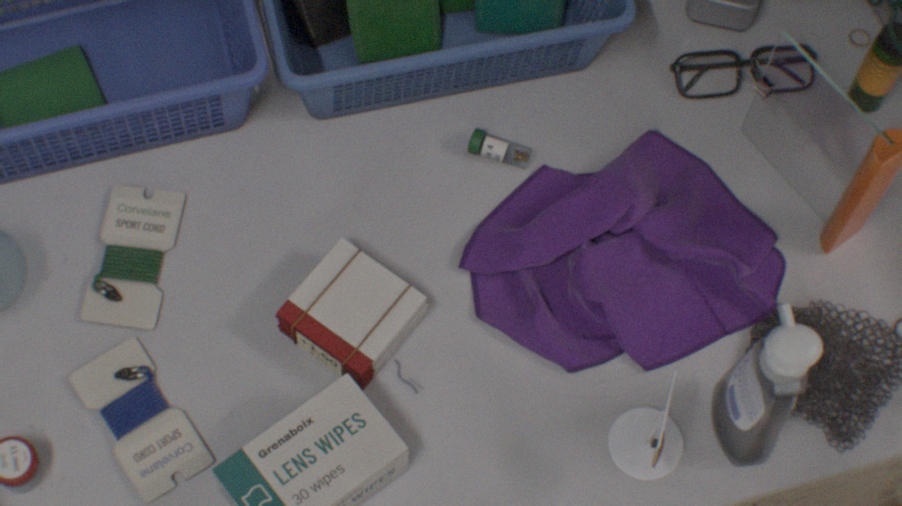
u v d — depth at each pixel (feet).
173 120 3.815
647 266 3.826
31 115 3.955
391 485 3.575
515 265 3.776
